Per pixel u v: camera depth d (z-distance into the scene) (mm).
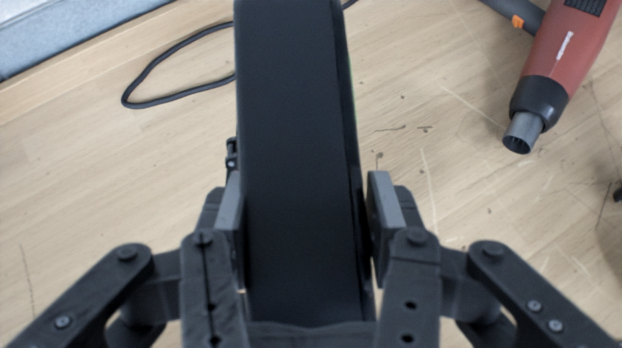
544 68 508
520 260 113
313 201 145
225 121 535
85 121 529
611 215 505
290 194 145
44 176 500
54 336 91
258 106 151
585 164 529
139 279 111
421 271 110
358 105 549
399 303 94
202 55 570
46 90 523
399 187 156
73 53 507
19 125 524
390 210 136
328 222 144
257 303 136
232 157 190
